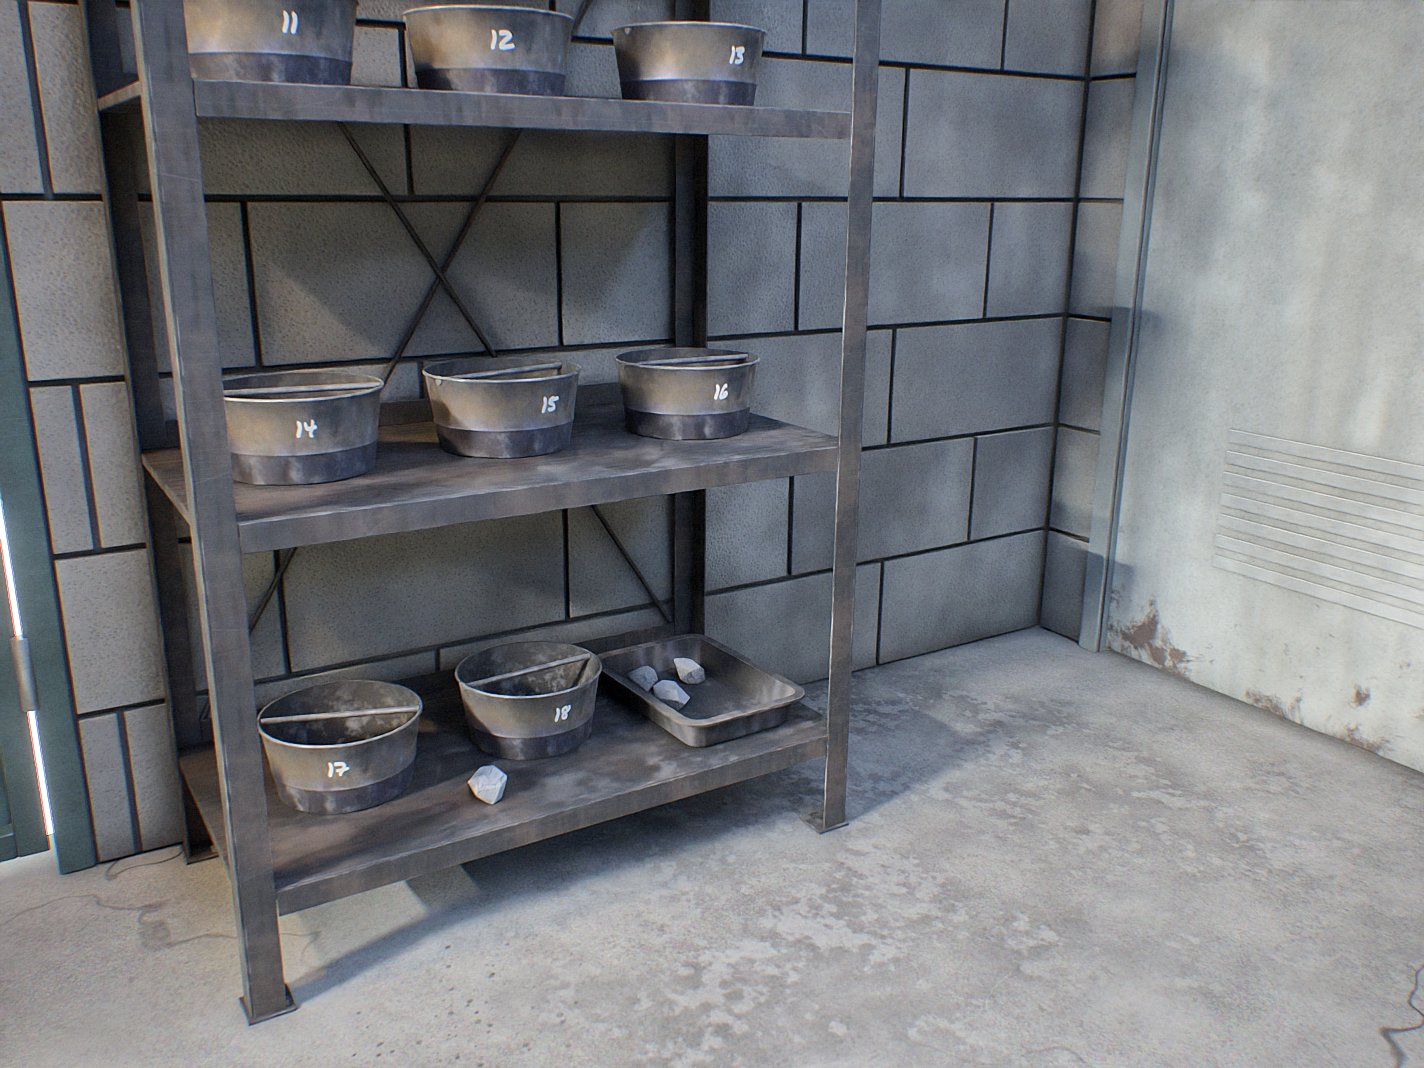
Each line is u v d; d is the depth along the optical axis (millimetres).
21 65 1256
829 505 1983
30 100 1267
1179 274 1974
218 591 1097
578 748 1506
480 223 1556
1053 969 1313
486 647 1709
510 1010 1239
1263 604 1928
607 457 1371
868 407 1979
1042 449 2224
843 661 1534
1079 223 2119
